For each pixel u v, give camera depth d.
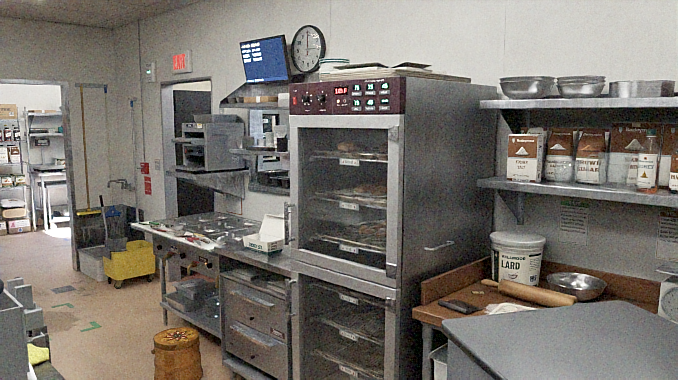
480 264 2.453
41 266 5.822
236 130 4.023
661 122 1.991
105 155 5.744
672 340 1.088
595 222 2.301
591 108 2.072
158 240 3.988
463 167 2.368
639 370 0.958
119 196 5.908
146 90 5.229
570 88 2.072
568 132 2.245
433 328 2.114
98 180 5.716
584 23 2.246
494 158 2.619
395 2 2.951
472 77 2.659
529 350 1.050
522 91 2.211
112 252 4.955
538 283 2.421
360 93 2.108
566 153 2.223
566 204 2.383
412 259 2.145
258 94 3.925
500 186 2.291
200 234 3.430
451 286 2.277
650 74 2.085
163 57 4.914
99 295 4.870
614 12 2.156
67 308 4.521
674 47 2.014
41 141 7.847
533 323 1.191
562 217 2.403
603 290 2.265
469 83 2.337
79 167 5.553
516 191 2.481
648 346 1.061
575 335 1.121
